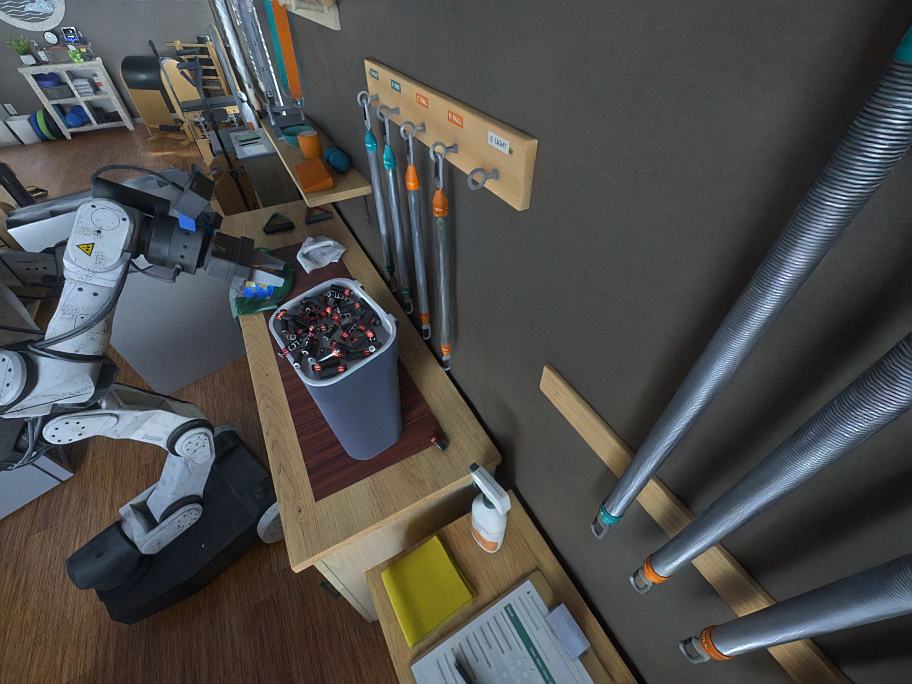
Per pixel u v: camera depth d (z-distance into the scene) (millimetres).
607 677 705
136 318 1854
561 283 523
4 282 966
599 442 553
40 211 1532
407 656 732
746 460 366
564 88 405
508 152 496
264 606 1457
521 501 973
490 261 681
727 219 306
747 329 265
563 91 407
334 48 1052
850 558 312
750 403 343
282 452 949
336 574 947
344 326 759
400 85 715
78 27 4930
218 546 1451
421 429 988
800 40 234
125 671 1328
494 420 944
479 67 519
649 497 495
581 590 828
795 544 351
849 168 207
